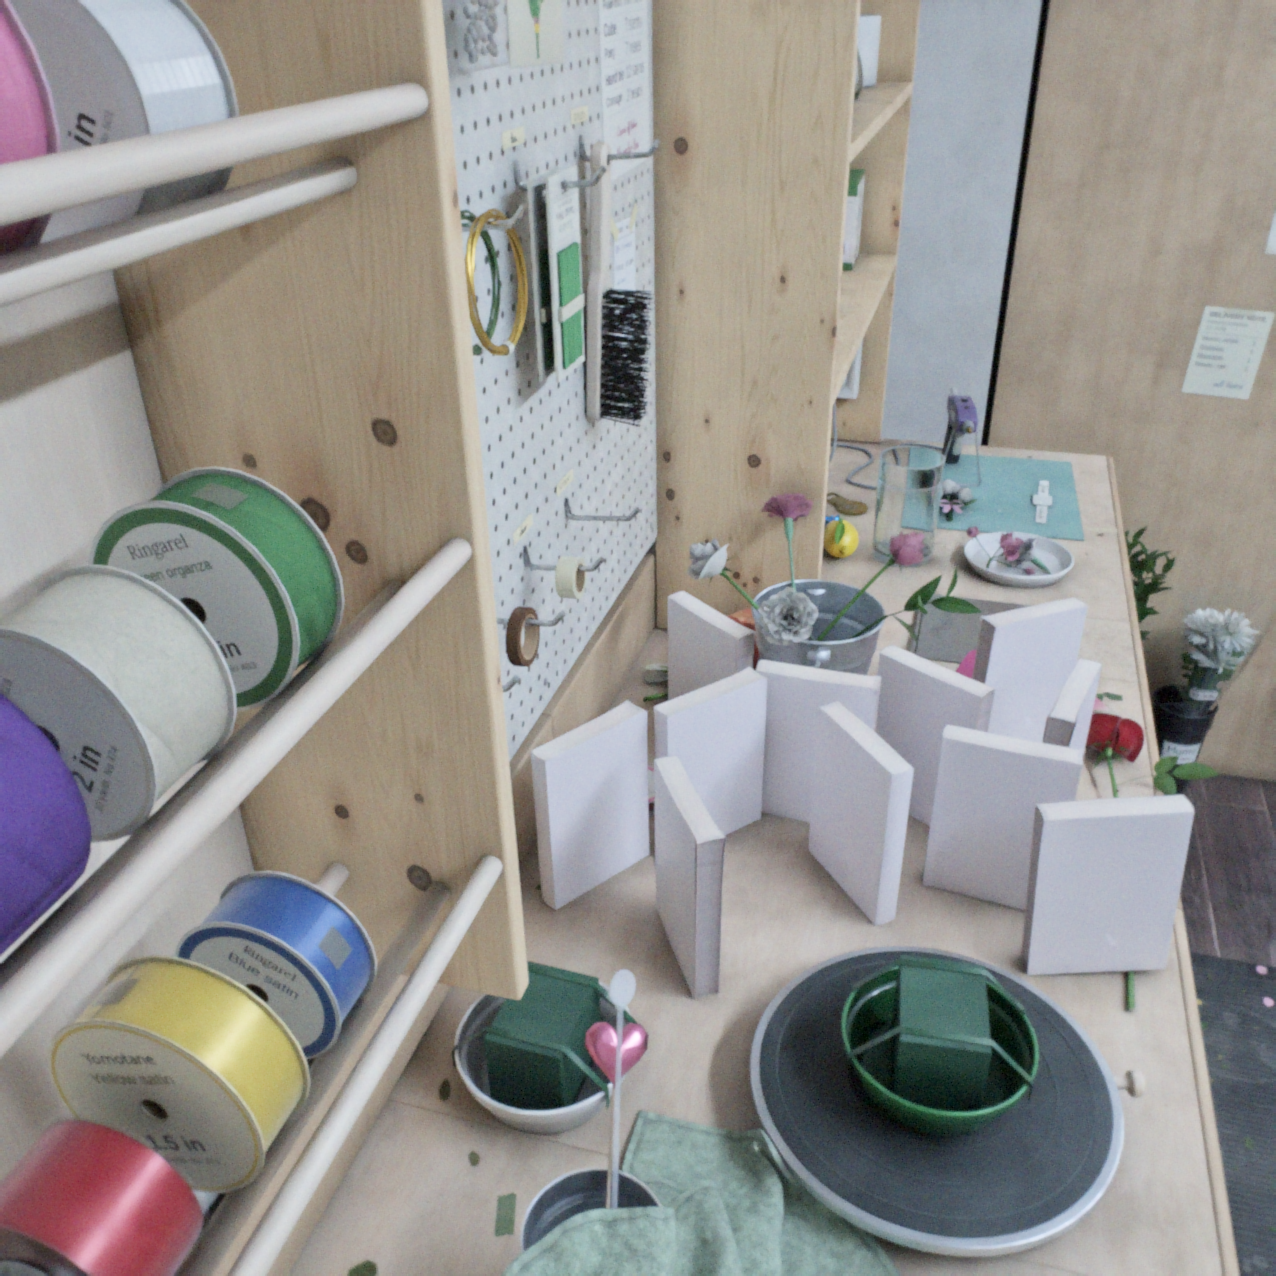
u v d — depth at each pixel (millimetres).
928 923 1177
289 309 559
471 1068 1004
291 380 578
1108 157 2286
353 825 722
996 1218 856
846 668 1402
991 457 2263
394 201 518
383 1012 971
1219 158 2234
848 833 1186
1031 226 2385
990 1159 898
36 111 335
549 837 1158
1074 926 1083
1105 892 1061
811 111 1312
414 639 636
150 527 493
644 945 1158
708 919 1053
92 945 357
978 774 1135
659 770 1095
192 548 492
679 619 1389
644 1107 994
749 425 1514
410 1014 599
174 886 687
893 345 2561
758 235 1394
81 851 389
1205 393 2444
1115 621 1703
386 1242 893
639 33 1257
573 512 1250
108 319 577
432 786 686
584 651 1422
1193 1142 955
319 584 518
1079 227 2361
